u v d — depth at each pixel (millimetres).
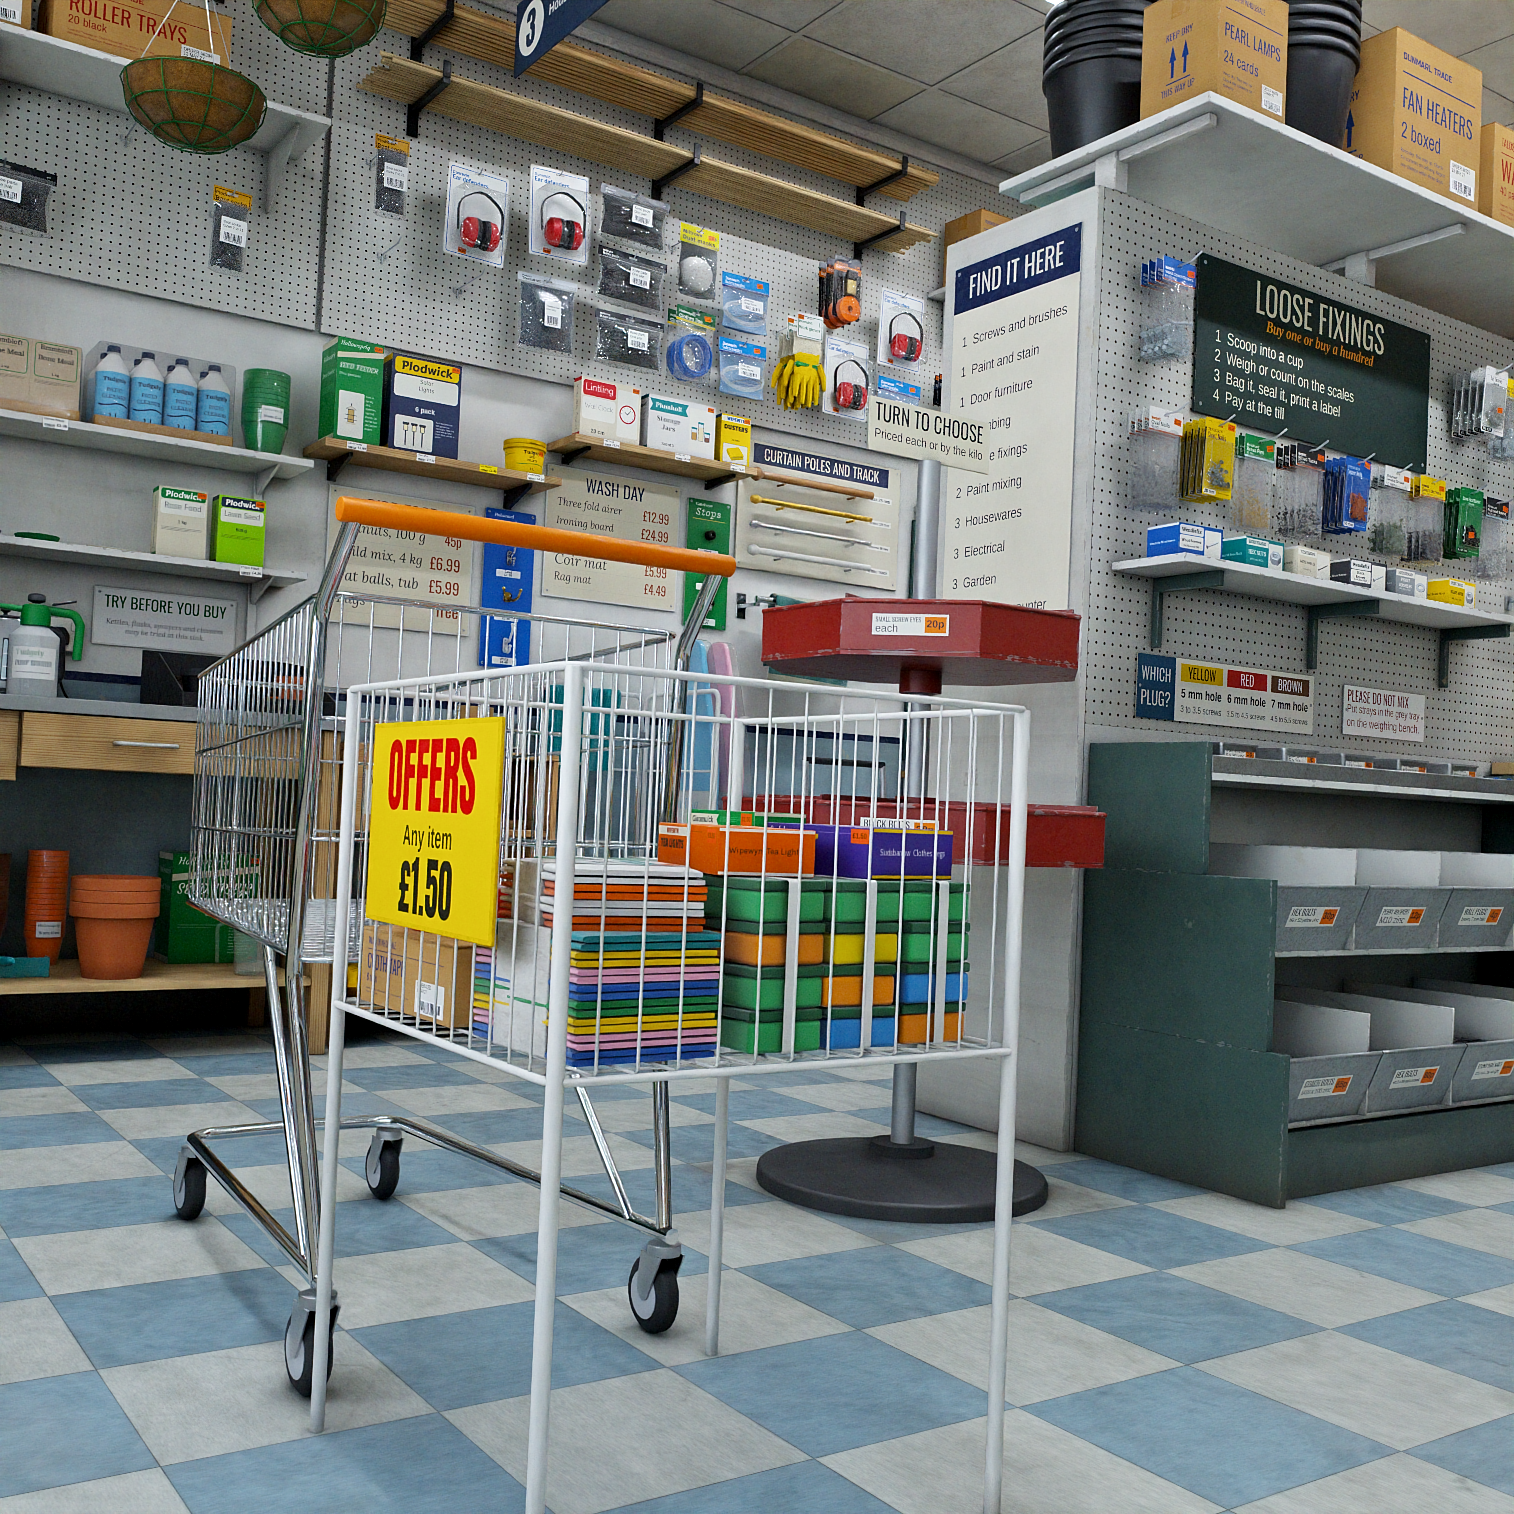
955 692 3568
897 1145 2846
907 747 1453
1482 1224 2772
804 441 5617
